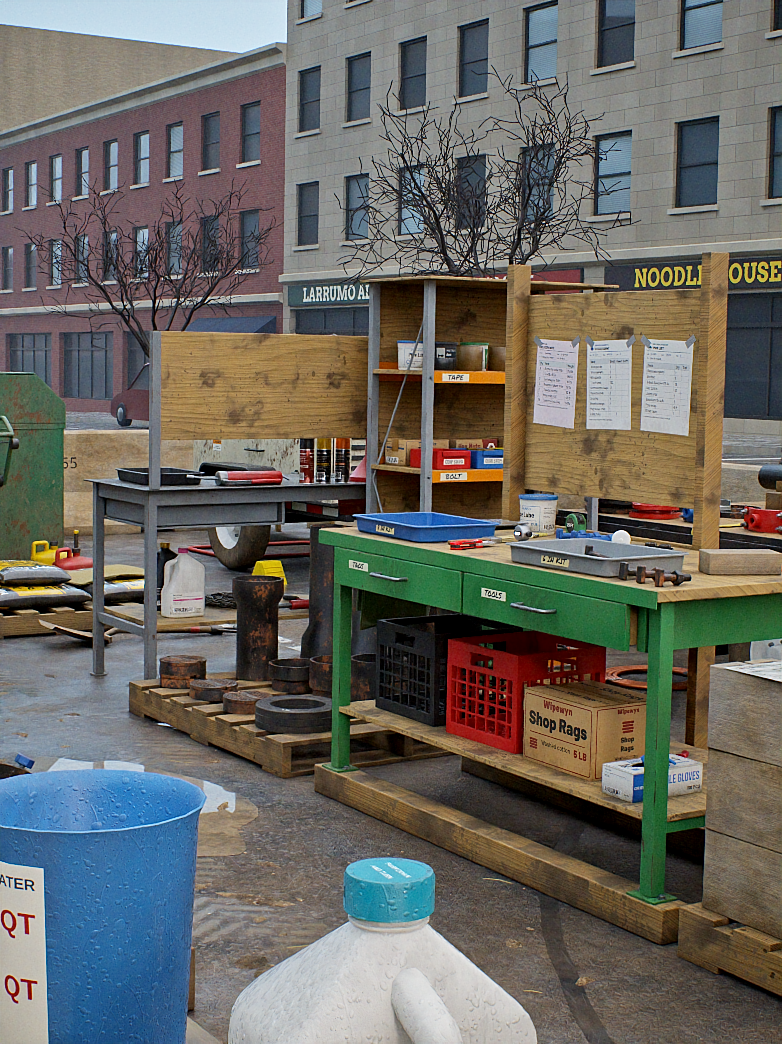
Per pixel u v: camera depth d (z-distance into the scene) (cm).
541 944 401.5
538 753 459.1
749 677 376.3
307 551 1231.6
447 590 469.8
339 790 528.8
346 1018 83.2
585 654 481.6
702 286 480.3
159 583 726.1
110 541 1275.8
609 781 426.3
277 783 551.8
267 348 699.8
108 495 717.4
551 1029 349.6
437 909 426.4
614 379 524.1
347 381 721.9
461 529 498.9
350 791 523.1
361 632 656.4
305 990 84.9
